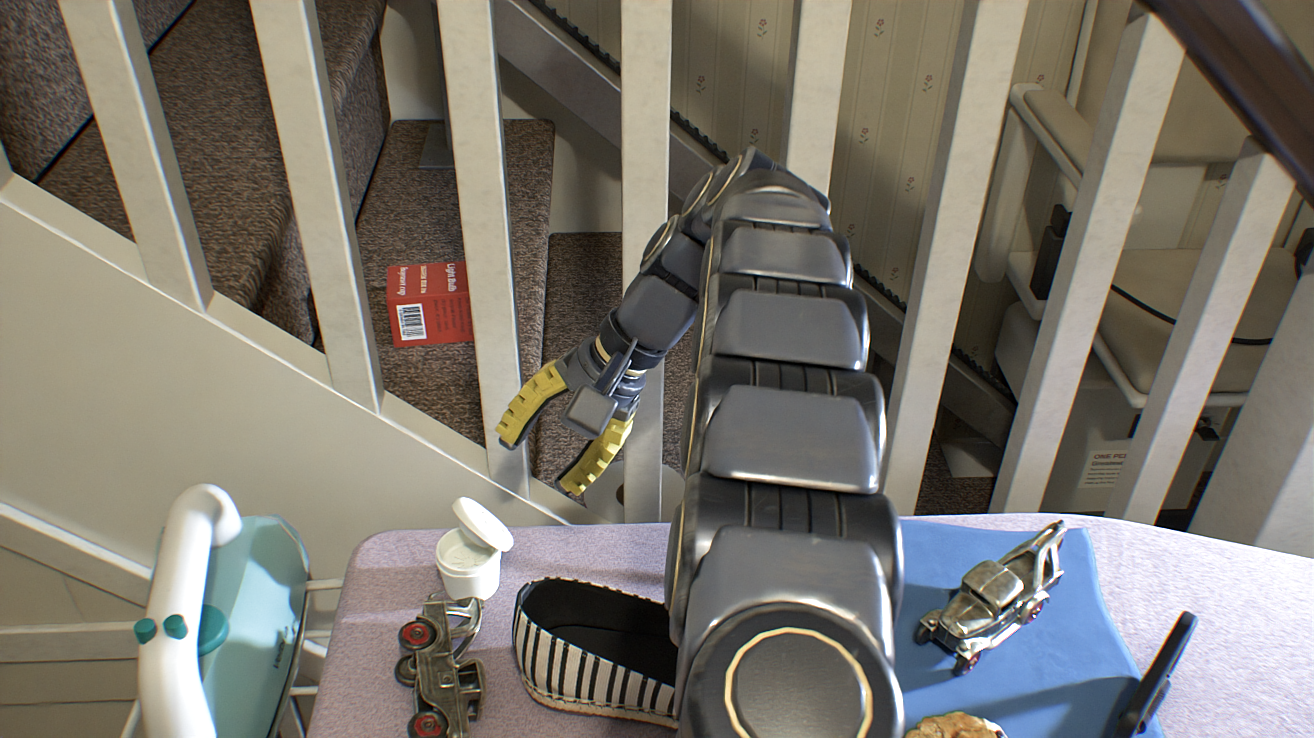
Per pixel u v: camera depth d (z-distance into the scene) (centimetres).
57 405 82.6
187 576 67.0
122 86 67.8
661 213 75.5
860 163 174.4
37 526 88.9
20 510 88.9
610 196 172.2
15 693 103.0
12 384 81.1
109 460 86.2
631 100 70.3
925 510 181.5
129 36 67.1
